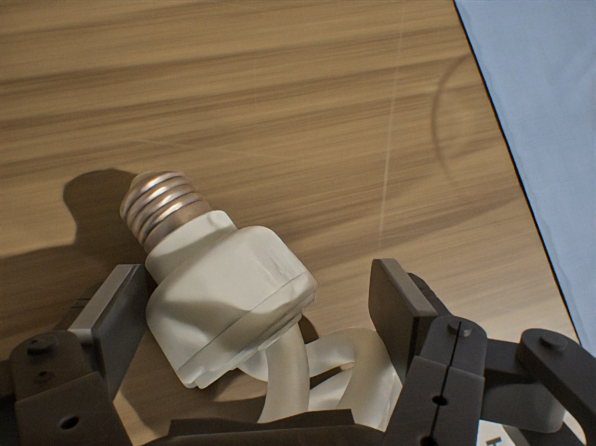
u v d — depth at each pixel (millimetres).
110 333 97
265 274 113
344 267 167
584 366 79
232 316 106
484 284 174
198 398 148
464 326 89
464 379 68
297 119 177
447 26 200
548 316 176
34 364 77
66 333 86
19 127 159
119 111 166
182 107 170
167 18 178
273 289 111
